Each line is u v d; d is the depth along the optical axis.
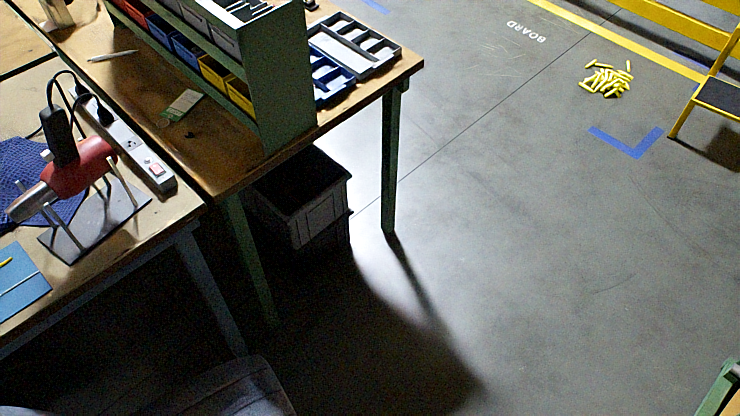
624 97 2.745
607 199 2.341
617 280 2.095
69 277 1.106
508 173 2.434
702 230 2.239
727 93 2.387
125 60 1.541
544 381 1.854
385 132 1.771
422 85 2.807
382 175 1.956
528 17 3.178
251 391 1.342
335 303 2.039
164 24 1.457
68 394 1.833
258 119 1.214
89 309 2.027
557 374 1.869
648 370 1.877
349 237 2.173
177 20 1.217
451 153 2.511
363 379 1.861
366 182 2.405
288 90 1.230
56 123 0.991
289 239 1.873
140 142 1.293
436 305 2.032
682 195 2.353
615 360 1.899
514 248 2.188
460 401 1.814
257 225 2.074
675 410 1.793
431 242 2.207
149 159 1.253
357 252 2.178
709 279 2.097
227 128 1.370
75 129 1.370
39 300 1.074
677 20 2.846
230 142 1.340
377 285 2.086
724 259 2.152
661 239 2.212
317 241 1.972
